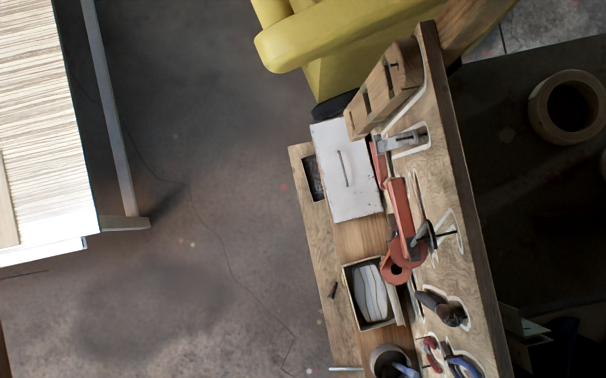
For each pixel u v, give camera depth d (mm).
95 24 2619
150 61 2834
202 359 2797
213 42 2836
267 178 2819
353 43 1752
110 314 2803
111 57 2835
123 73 2833
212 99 2829
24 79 2030
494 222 1214
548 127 1172
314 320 2802
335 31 1532
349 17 1528
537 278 1211
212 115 2827
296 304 2804
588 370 1190
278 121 2826
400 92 995
